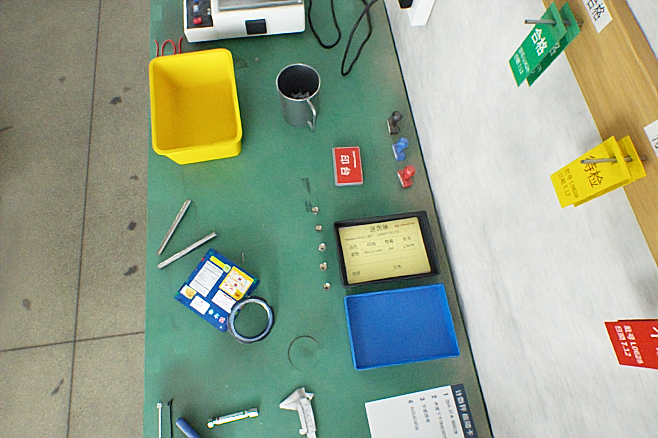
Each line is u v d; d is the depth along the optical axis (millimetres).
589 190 321
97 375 1413
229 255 757
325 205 794
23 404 1378
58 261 1553
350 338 690
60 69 1870
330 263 754
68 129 1758
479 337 668
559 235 430
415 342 703
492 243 583
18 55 1895
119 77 1858
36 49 1908
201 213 785
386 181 814
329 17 964
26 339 1452
